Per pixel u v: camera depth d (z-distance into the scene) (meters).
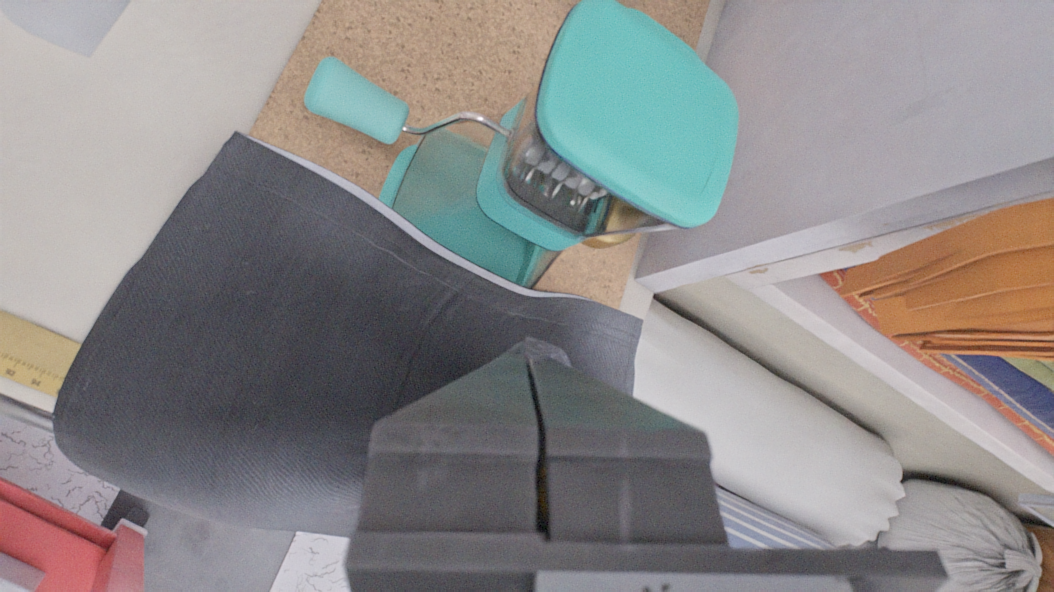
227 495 0.304
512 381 0.149
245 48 0.355
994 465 1.342
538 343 0.191
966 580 1.358
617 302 0.438
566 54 0.233
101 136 0.317
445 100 0.402
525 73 0.432
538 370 0.166
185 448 0.303
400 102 0.305
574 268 0.426
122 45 0.327
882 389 1.206
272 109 0.353
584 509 0.098
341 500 0.302
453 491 0.100
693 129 0.254
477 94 0.413
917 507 1.461
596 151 0.232
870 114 0.334
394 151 0.381
